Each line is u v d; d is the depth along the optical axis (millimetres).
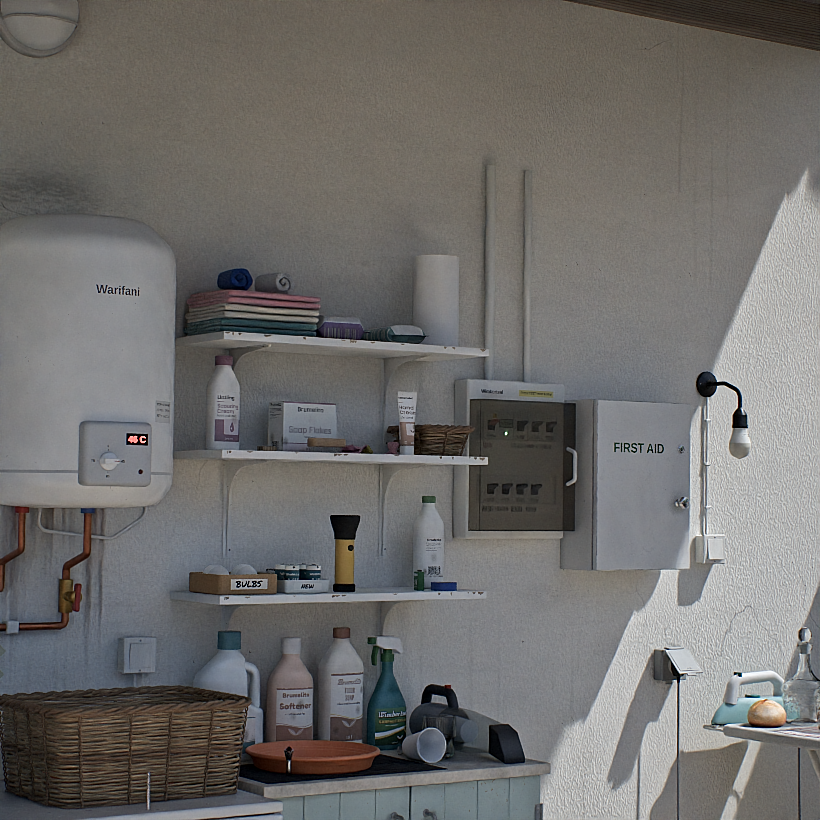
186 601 4386
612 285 5125
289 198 4573
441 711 4533
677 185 5266
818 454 5538
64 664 4215
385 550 4689
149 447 3857
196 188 4434
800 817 5323
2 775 4127
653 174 5218
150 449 3859
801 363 5511
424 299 4604
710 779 5266
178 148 4411
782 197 5489
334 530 4439
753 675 5227
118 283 3846
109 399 3828
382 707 4533
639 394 5166
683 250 5271
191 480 4403
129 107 4345
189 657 4386
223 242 4469
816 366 5545
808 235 5543
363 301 4681
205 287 4439
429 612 4761
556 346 5012
